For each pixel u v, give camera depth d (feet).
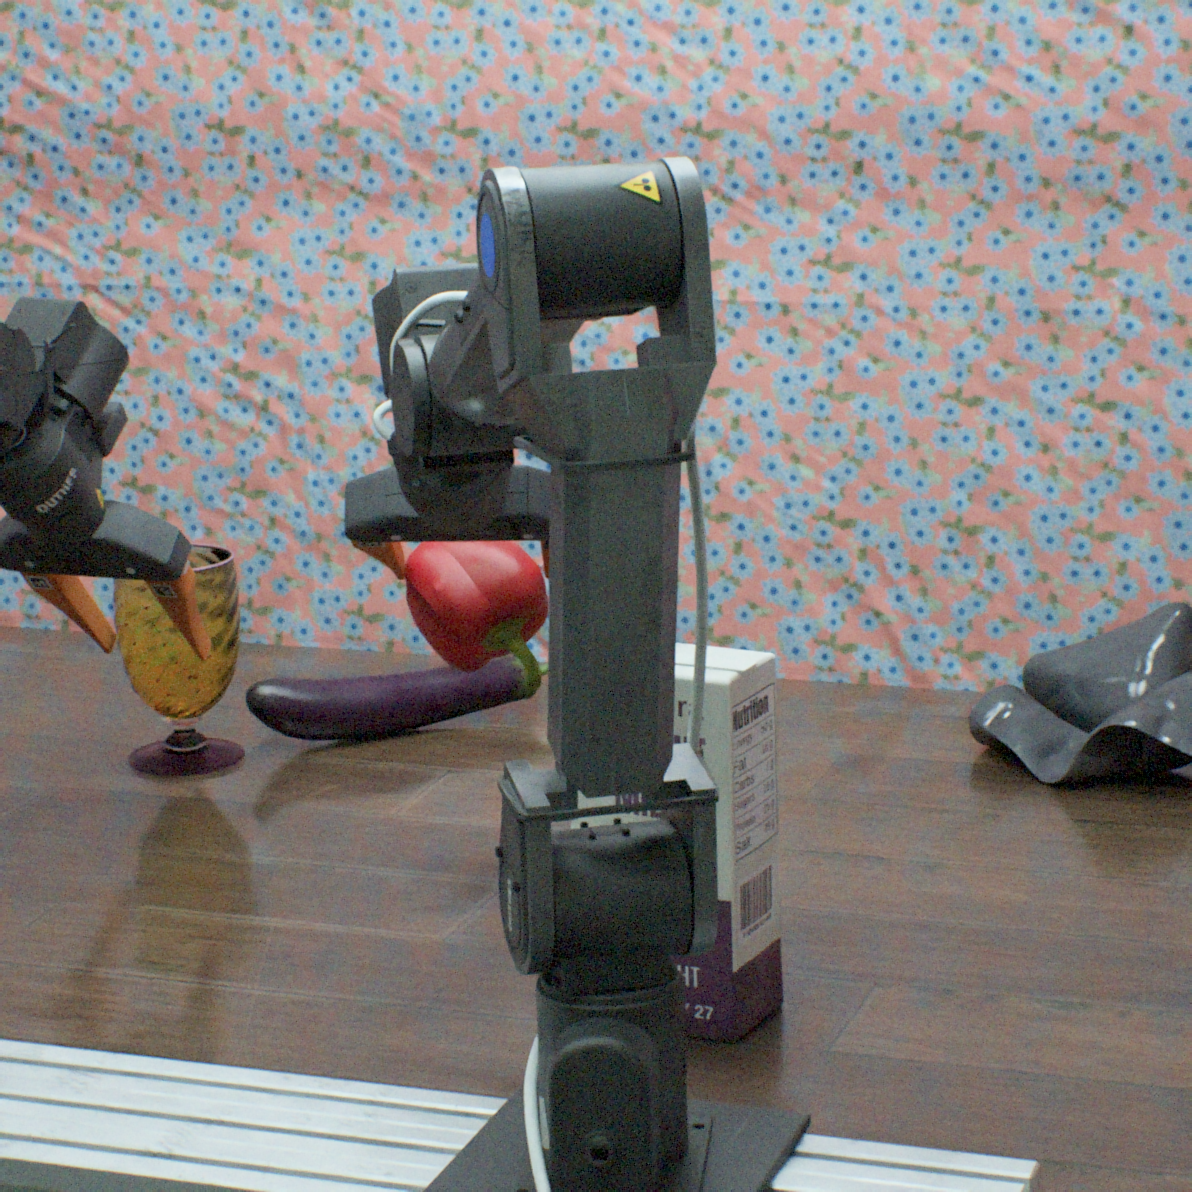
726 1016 5.318
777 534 7.396
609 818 5.334
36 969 5.770
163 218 7.739
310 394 7.721
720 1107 4.701
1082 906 5.917
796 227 7.196
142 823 6.573
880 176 7.100
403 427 5.053
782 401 7.311
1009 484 7.174
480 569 5.912
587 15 7.242
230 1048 5.376
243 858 6.336
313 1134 4.725
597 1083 4.318
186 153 7.675
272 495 7.825
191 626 6.674
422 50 7.401
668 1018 4.417
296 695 6.978
